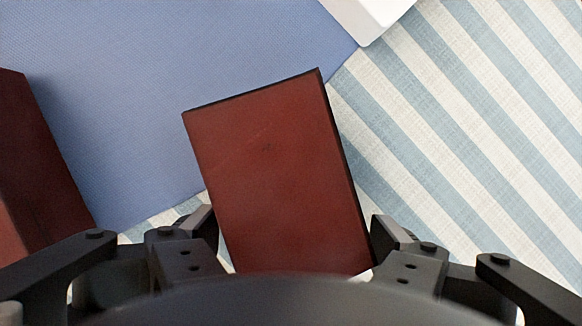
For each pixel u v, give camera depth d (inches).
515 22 7.79
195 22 6.95
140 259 4.16
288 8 7.17
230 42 7.05
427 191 7.58
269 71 7.13
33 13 6.62
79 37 6.72
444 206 7.62
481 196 7.72
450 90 7.62
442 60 7.60
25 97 6.16
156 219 6.93
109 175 6.72
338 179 5.21
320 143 5.14
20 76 6.26
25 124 5.86
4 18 6.56
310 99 5.09
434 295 3.05
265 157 5.04
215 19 7.01
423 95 7.55
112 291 4.10
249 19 7.09
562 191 7.95
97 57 6.76
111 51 6.79
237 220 5.03
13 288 2.95
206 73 6.99
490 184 7.74
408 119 7.52
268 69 7.13
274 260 5.13
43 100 6.66
